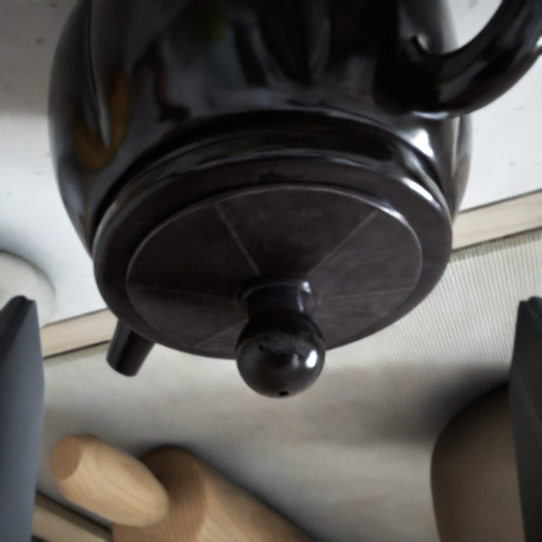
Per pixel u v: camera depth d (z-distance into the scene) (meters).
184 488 0.408
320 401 0.397
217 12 0.141
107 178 0.152
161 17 0.143
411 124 0.148
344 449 0.453
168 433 0.414
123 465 0.365
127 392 0.371
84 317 0.318
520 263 0.307
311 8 0.143
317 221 0.149
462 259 0.302
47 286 0.279
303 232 0.151
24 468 0.098
